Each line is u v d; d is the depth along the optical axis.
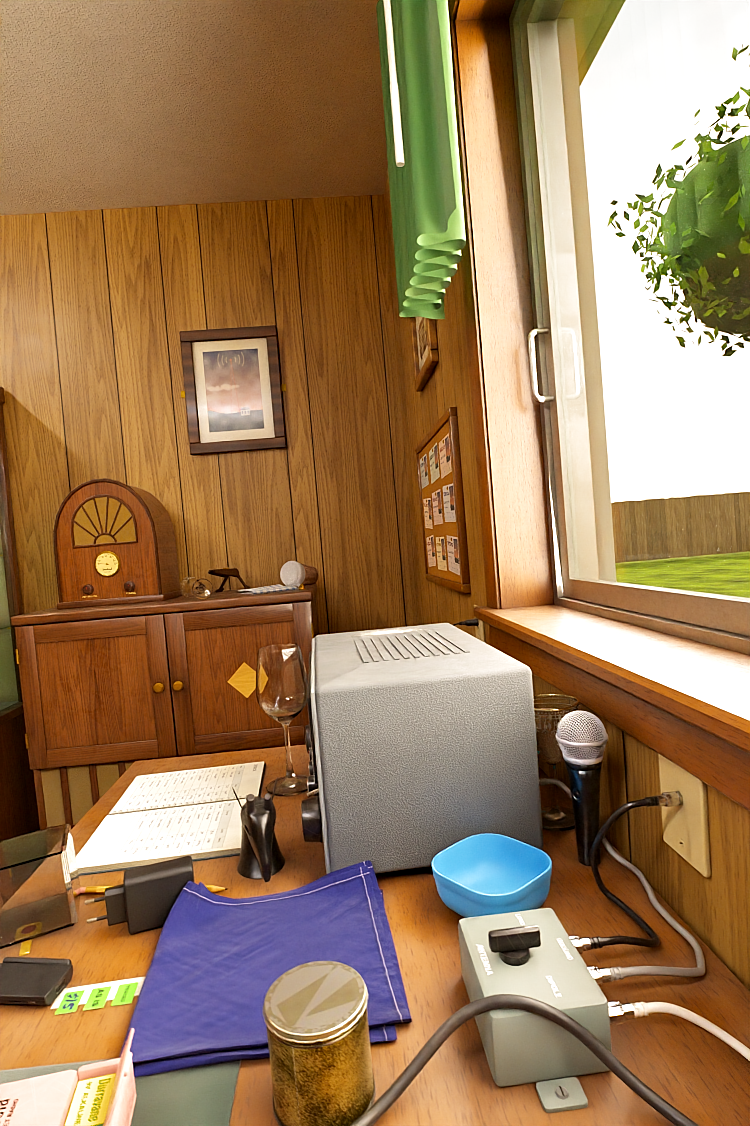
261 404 2.305
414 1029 0.442
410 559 2.367
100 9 1.427
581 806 0.636
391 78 0.866
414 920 0.572
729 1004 0.438
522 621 0.953
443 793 0.638
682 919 0.571
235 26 1.511
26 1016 0.483
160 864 0.604
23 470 2.265
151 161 2.006
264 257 2.296
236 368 2.295
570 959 0.430
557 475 1.094
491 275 1.111
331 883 0.624
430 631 0.949
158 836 0.774
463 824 0.641
